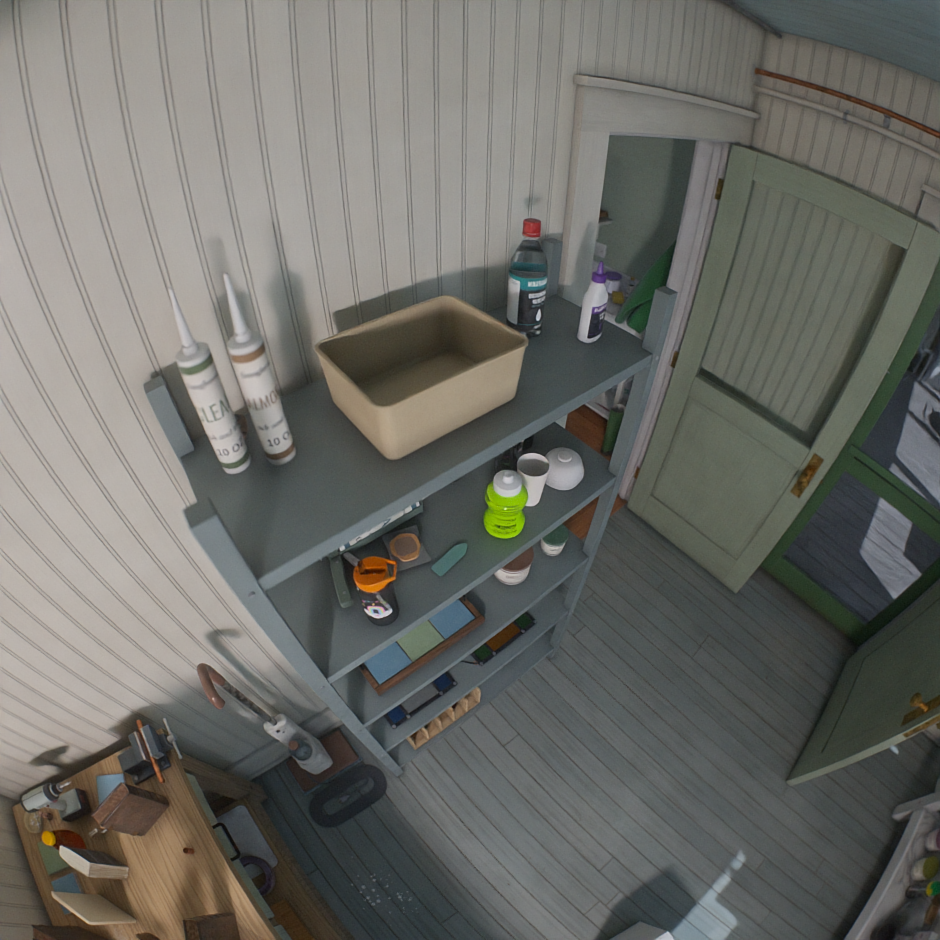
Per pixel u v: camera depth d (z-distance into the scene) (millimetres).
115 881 690
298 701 1575
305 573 1001
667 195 2412
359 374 836
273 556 592
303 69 532
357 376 836
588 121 907
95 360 579
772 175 1299
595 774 1726
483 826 1574
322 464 714
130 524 767
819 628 2146
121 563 790
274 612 616
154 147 470
